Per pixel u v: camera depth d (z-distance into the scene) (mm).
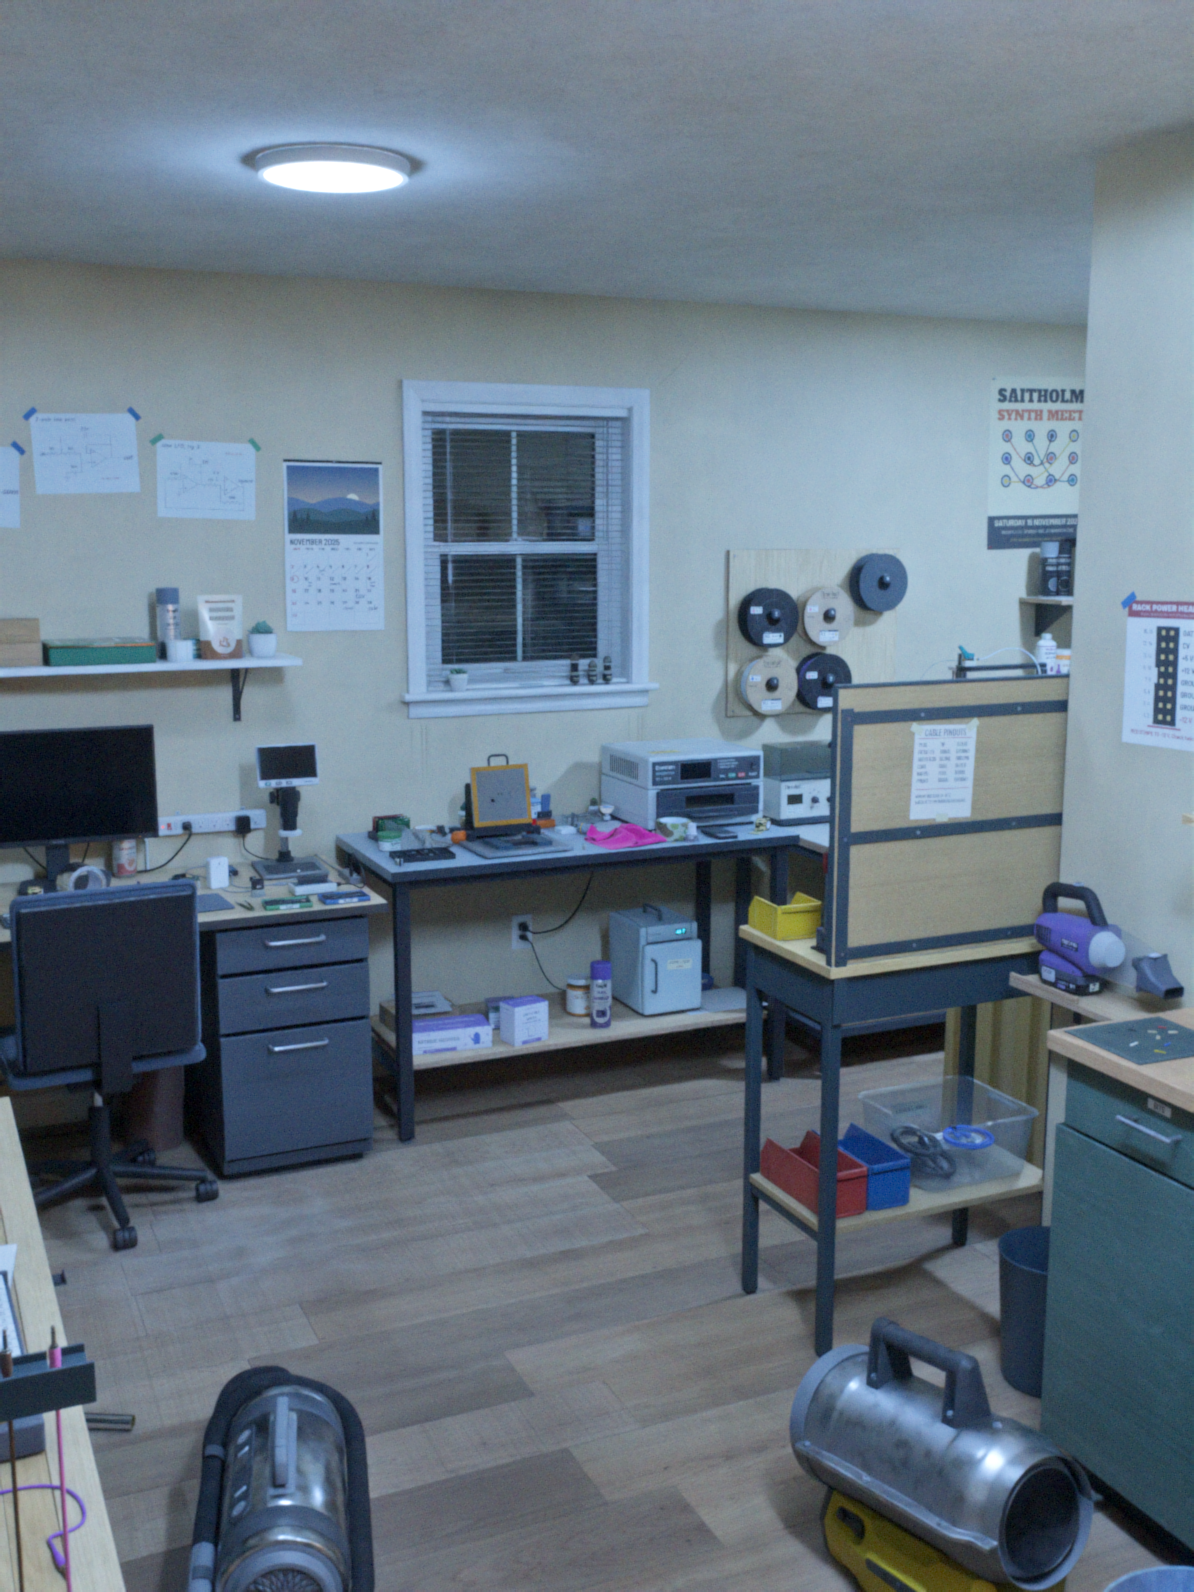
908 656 5607
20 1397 1011
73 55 2396
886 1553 2498
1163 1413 2587
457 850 4572
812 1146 3518
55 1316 2005
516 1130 4565
